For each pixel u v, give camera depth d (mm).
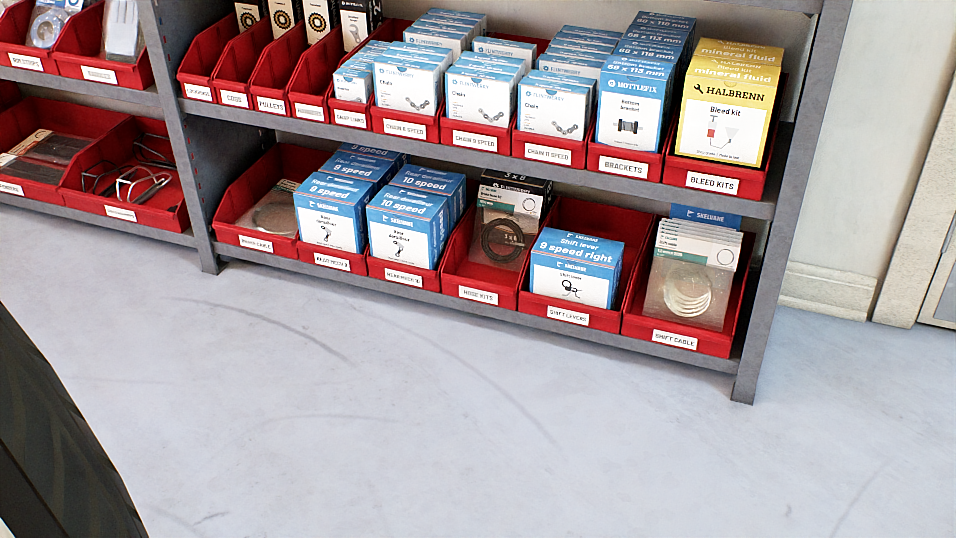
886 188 1769
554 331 1835
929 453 1649
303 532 1529
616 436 1690
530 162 1614
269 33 1912
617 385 1796
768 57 1470
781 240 1515
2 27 1945
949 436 1681
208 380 1820
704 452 1657
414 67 1599
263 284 2065
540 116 1563
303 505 1573
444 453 1662
